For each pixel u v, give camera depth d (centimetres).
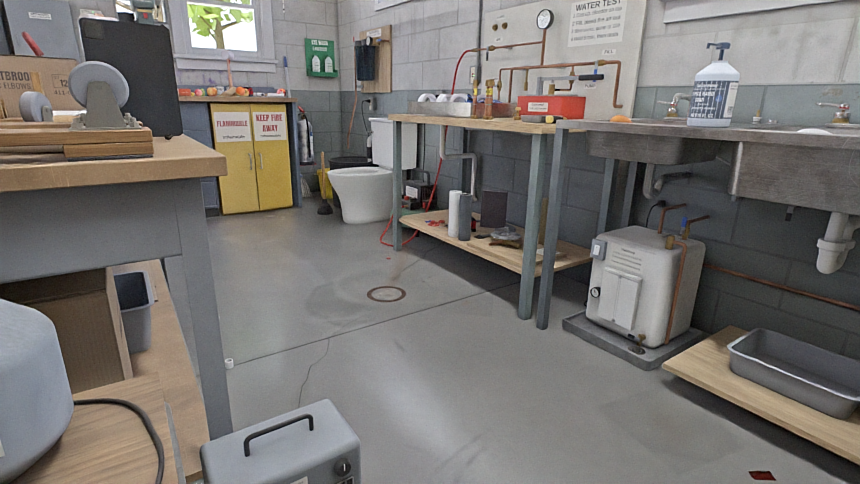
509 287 236.1
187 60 376.2
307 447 82.0
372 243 304.4
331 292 226.7
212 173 74.8
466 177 310.9
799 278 162.4
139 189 72.1
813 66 150.4
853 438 118.6
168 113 108.3
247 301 215.3
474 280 244.5
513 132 260.1
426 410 141.7
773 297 170.0
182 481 59.9
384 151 358.6
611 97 209.4
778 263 167.0
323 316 201.6
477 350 176.1
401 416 138.8
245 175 367.6
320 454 80.5
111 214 70.8
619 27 201.1
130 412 65.4
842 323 154.3
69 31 324.3
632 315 172.1
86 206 68.8
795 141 110.9
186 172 72.6
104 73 67.6
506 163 276.7
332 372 160.5
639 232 185.5
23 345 50.2
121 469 55.4
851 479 118.0
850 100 144.2
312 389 151.0
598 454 125.0
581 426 135.7
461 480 115.8
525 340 184.0
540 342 182.7
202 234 79.1
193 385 116.8
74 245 69.1
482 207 264.4
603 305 182.3
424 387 153.0
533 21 240.0
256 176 373.4
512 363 167.7
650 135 149.0
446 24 304.1
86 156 66.6
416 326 194.0
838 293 153.9
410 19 337.7
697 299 193.5
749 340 154.4
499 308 212.0
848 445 116.1
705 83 128.3
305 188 435.3
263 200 380.8
